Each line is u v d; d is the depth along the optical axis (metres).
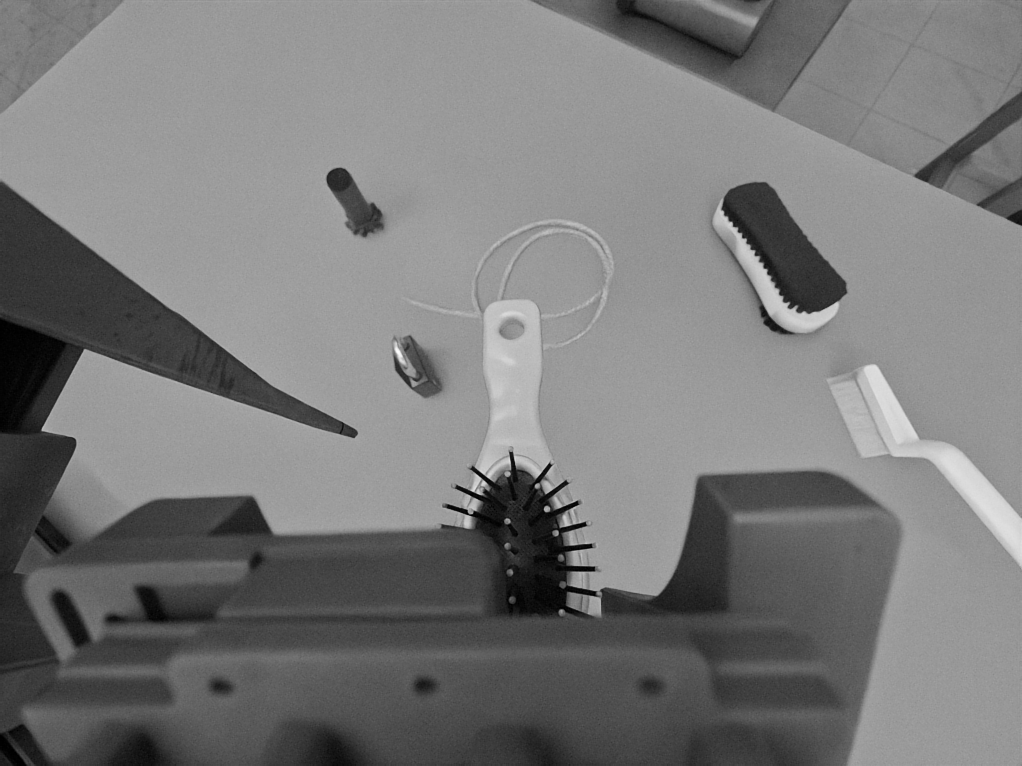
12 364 0.119
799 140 0.468
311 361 0.444
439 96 0.516
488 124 0.501
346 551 0.051
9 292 0.073
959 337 0.405
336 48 0.545
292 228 0.485
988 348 0.401
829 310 0.374
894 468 0.381
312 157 0.507
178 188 0.509
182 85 0.548
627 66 0.508
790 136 0.470
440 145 0.498
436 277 0.458
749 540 0.052
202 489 0.419
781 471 0.059
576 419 0.411
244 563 0.050
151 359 0.097
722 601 0.057
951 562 0.361
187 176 0.512
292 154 0.510
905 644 0.349
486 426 0.415
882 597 0.054
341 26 0.554
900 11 1.430
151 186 0.512
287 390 0.438
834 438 0.391
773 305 0.390
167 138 0.528
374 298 0.457
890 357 0.405
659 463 0.396
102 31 0.581
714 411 0.404
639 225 0.456
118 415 0.444
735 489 0.056
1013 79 1.339
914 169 1.276
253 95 0.536
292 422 0.429
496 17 0.540
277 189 0.499
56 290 0.080
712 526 0.057
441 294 0.452
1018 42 1.370
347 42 0.546
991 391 0.392
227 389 0.111
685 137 0.479
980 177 1.119
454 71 0.523
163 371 0.099
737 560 0.053
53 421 0.447
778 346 0.415
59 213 0.512
